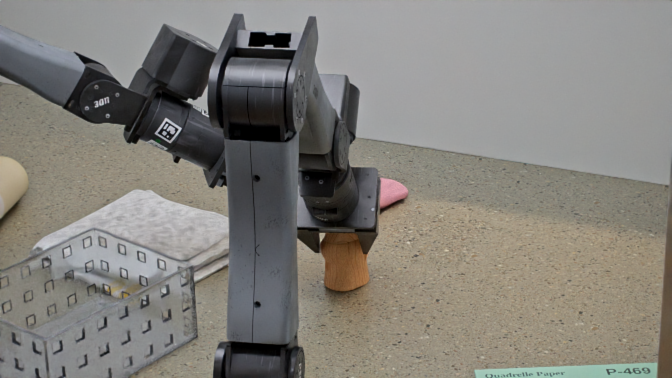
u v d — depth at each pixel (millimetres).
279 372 1513
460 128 2336
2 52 1756
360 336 1874
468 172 2289
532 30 2231
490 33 2259
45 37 2588
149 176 2302
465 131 2334
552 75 2244
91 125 2482
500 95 2289
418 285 1985
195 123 1874
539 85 2258
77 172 2321
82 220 2105
